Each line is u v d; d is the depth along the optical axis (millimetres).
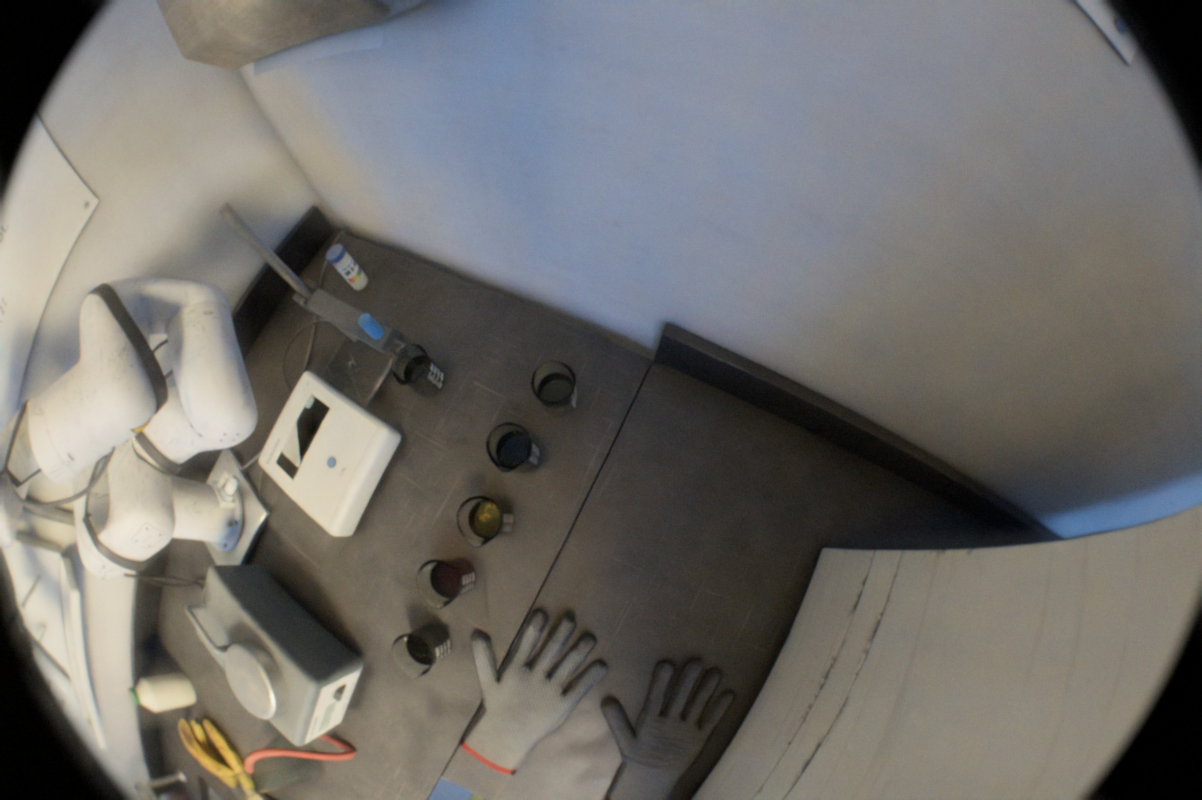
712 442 496
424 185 413
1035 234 128
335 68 251
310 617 368
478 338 542
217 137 291
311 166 460
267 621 291
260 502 429
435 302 563
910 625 217
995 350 224
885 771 132
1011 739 60
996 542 429
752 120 197
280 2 76
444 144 331
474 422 499
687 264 357
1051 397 205
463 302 563
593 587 430
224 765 203
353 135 357
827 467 484
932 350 275
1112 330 110
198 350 222
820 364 390
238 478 417
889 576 280
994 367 237
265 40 115
